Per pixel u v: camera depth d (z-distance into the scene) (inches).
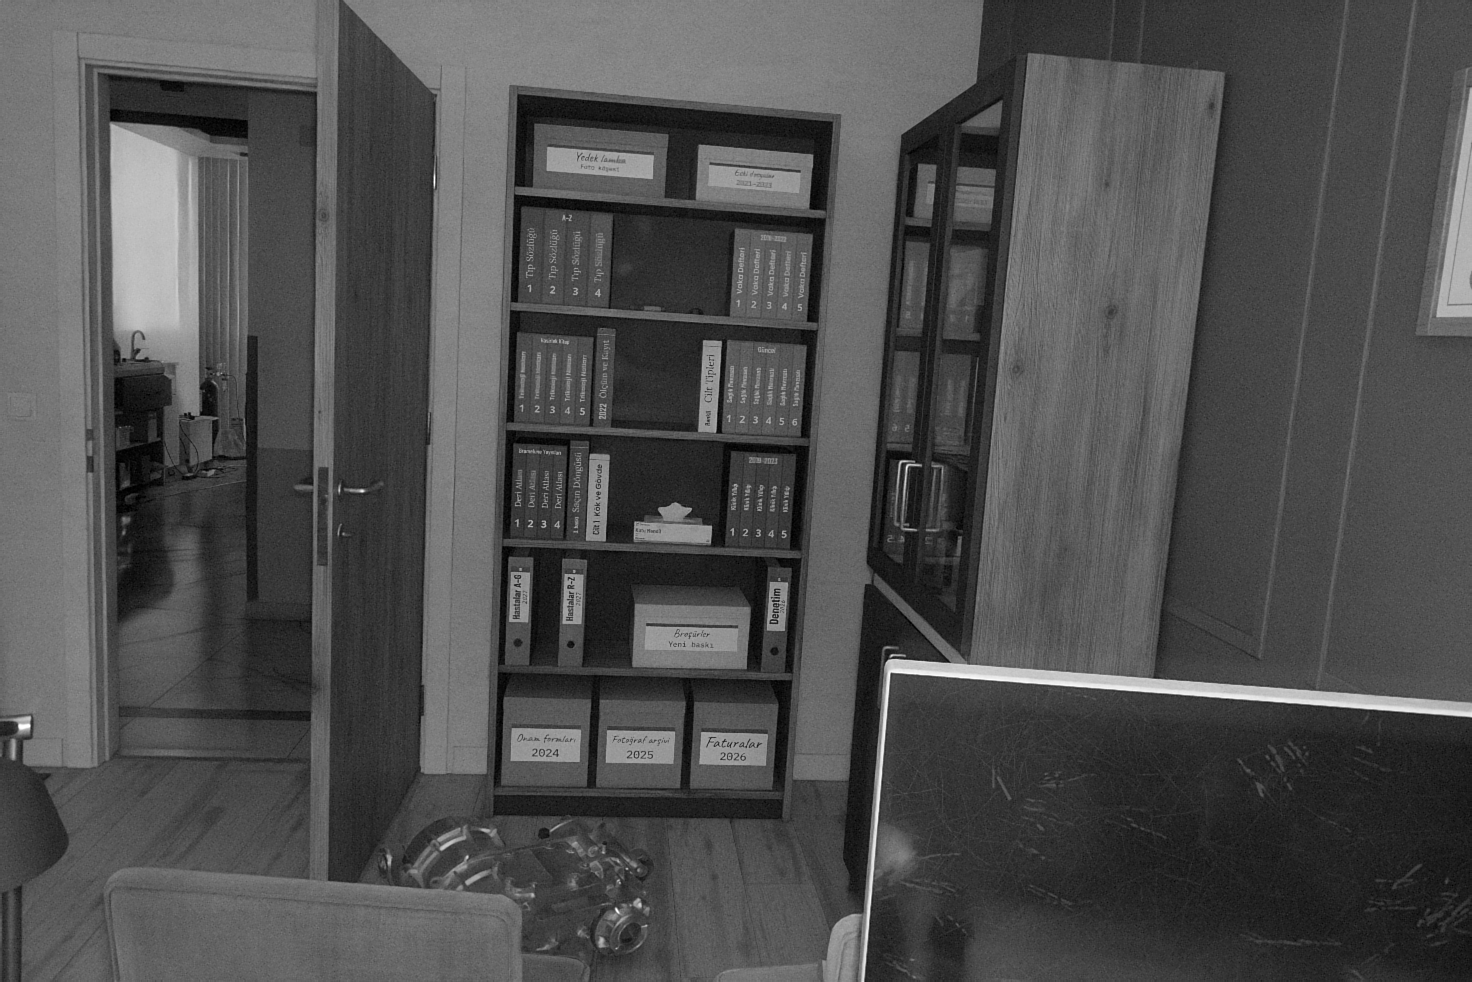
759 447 131.03
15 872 25.10
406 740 130.16
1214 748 32.72
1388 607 58.50
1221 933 33.49
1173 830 33.13
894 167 133.76
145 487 332.64
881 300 135.94
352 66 93.98
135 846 115.13
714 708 128.82
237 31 123.74
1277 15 71.25
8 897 35.32
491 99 127.68
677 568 137.11
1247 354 72.81
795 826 129.93
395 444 116.78
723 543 128.31
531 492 123.08
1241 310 73.76
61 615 130.88
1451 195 54.59
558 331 131.38
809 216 121.32
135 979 47.14
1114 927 33.63
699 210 121.50
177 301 393.65
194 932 46.02
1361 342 61.23
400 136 111.89
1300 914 33.29
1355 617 61.04
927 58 132.31
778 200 121.36
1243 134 74.54
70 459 127.92
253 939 45.99
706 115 120.76
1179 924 33.52
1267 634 69.11
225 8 123.27
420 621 134.59
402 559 122.98
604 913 95.98
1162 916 33.51
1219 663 74.36
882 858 33.70
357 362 100.43
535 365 121.04
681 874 116.68
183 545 257.51
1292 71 69.34
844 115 132.23
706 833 126.62
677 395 134.00
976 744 33.06
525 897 91.80
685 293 132.33
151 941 46.33
